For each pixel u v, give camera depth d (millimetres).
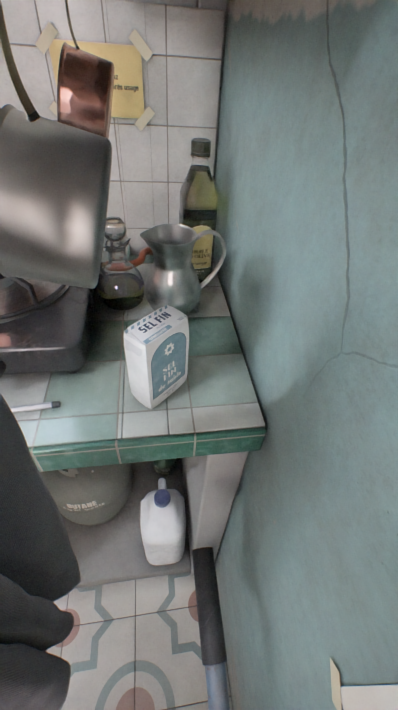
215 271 558
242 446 455
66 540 346
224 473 569
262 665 541
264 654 526
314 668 342
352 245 239
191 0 529
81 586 990
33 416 428
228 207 605
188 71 581
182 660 901
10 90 565
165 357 407
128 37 540
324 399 292
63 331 452
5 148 204
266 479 468
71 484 889
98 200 223
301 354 333
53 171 213
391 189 198
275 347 405
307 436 329
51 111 593
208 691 382
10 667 221
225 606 874
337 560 284
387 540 218
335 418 275
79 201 220
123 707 832
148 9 522
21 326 454
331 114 257
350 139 235
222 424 437
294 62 314
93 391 464
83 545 1041
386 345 209
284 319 372
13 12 504
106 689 853
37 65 548
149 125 627
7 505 237
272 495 446
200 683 871
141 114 611
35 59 543
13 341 432
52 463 417
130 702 839
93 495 901
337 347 266
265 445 464
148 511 897
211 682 382
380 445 220
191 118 629
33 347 428
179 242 539
